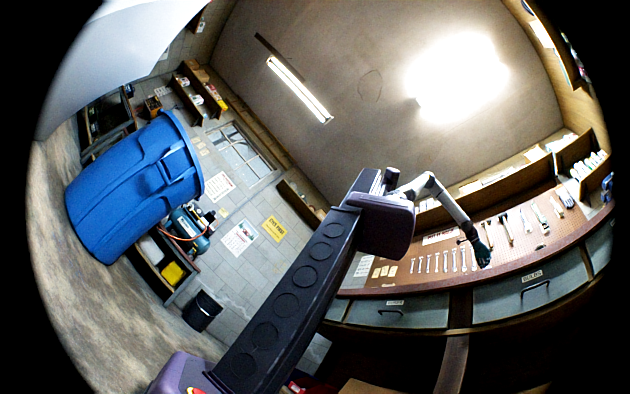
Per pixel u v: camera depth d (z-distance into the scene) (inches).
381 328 25.27
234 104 106.64
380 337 26.32
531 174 33.52
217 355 36.42
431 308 21.27
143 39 7.64
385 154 90.66
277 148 118.51
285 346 11.48
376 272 73.95
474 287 18.08
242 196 90.51
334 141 100.53
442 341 18.10
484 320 13.08
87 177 13.39
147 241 42.61
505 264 15.36
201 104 89.06
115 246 19.68
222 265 71.43
